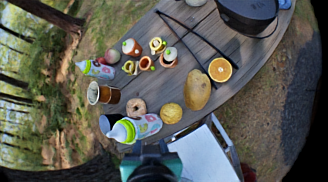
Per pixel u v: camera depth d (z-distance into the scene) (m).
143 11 1.801
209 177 0.203
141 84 0.444
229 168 0.179
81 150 1.877
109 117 0.372
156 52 0.430
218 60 0.271
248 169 0.306
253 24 0.162
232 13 0.188
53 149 3.000
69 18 3.255
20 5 1.532
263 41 0.207
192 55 0.354
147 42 0.487
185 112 0.316
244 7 0.174
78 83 2.574
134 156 0.117
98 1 3.699
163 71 0.403
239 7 0.183
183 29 0.399
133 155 0.120
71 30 3.474
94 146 1.632
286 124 0.269
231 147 0.520
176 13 0.437
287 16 0.120
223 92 0.265
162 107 0.339
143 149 0.112
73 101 2.559
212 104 0.275
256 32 0.190
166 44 0.426
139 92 0.439
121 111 0.466
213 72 0.271
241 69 0.246
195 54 0.348
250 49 0.236
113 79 0.553
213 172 0.206
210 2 0.352
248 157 0.443
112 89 0.465
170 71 0.386
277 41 0.167
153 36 0.476
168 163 0.096
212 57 0.311
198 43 0.350
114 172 1.099
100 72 0.478
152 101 0.394
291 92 0.327
